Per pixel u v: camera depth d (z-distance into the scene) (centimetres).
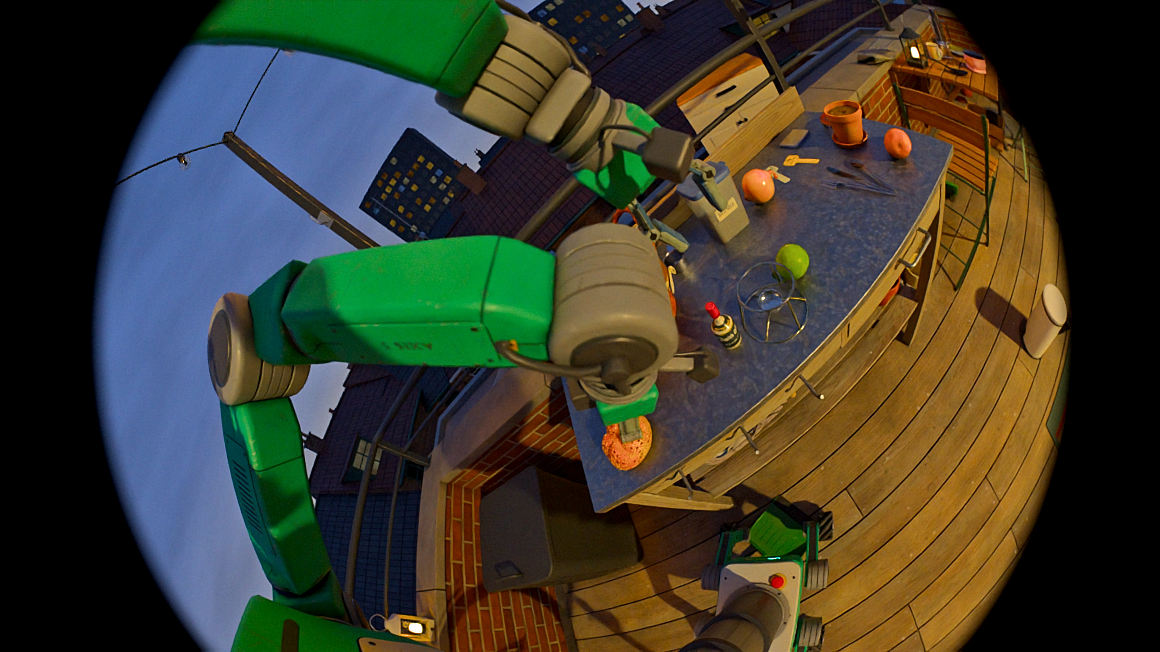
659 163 13.0
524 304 13.5
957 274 48.8
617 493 45.3
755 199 50.9
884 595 30.5
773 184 47.8
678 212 68.5
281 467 14.9
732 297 48.7
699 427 41.5
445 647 59.3
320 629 8.5
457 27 7.0
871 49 40.7
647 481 42.7
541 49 11.2
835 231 36.7
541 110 14.8
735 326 41.4
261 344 12.8
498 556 87.5
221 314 10.9
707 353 22.4
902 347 68.0
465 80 10.5
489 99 12.5
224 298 11.2
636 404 22.3
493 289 13.2
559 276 15.3
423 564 93.4
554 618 103.1
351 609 16.8
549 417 110.8
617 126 13.7
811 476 78.7
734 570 54.6
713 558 87.7
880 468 58.6
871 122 33.6
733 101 142.5
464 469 122.2
